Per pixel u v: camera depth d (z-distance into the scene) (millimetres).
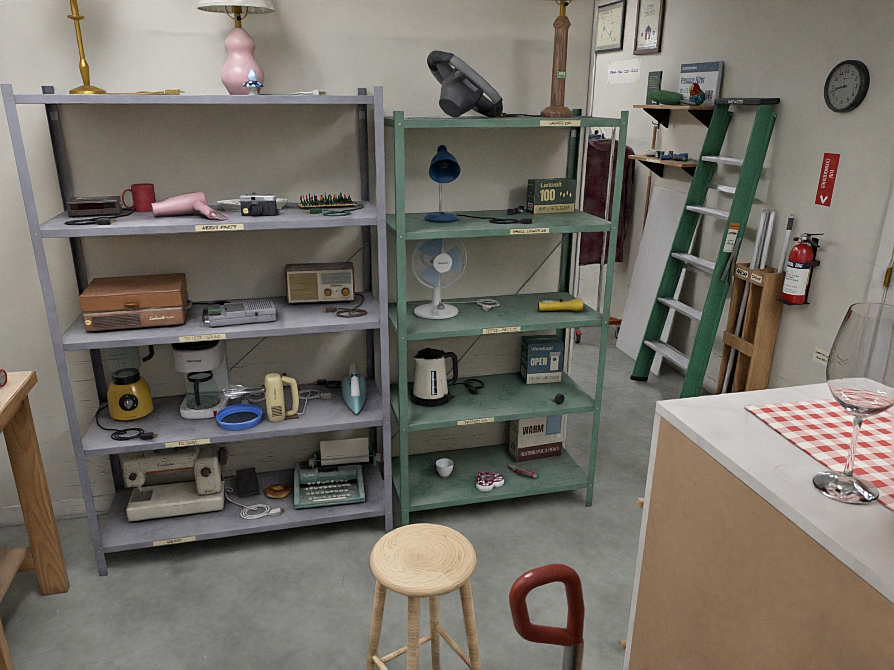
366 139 2785
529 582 1059
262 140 2706
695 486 968
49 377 2815
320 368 3085
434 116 2700
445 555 1837
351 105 2742
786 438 937
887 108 2959
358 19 2643
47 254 2658
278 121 2697
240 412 2785
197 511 2828
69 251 2673
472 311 2920
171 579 2654
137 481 2761
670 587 1054
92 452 2500
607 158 4917
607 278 2764
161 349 2886
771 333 3694
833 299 3328
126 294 2435
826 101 3230
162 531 2733
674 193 4545
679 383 4492
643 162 4630
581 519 3041
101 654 2297
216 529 2747
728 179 4024
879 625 675
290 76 2653
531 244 3128
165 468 2774
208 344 2655
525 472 3134
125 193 2652
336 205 2657
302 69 2655
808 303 3469
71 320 2761
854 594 703
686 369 3955
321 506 2904
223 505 2859
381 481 3094
